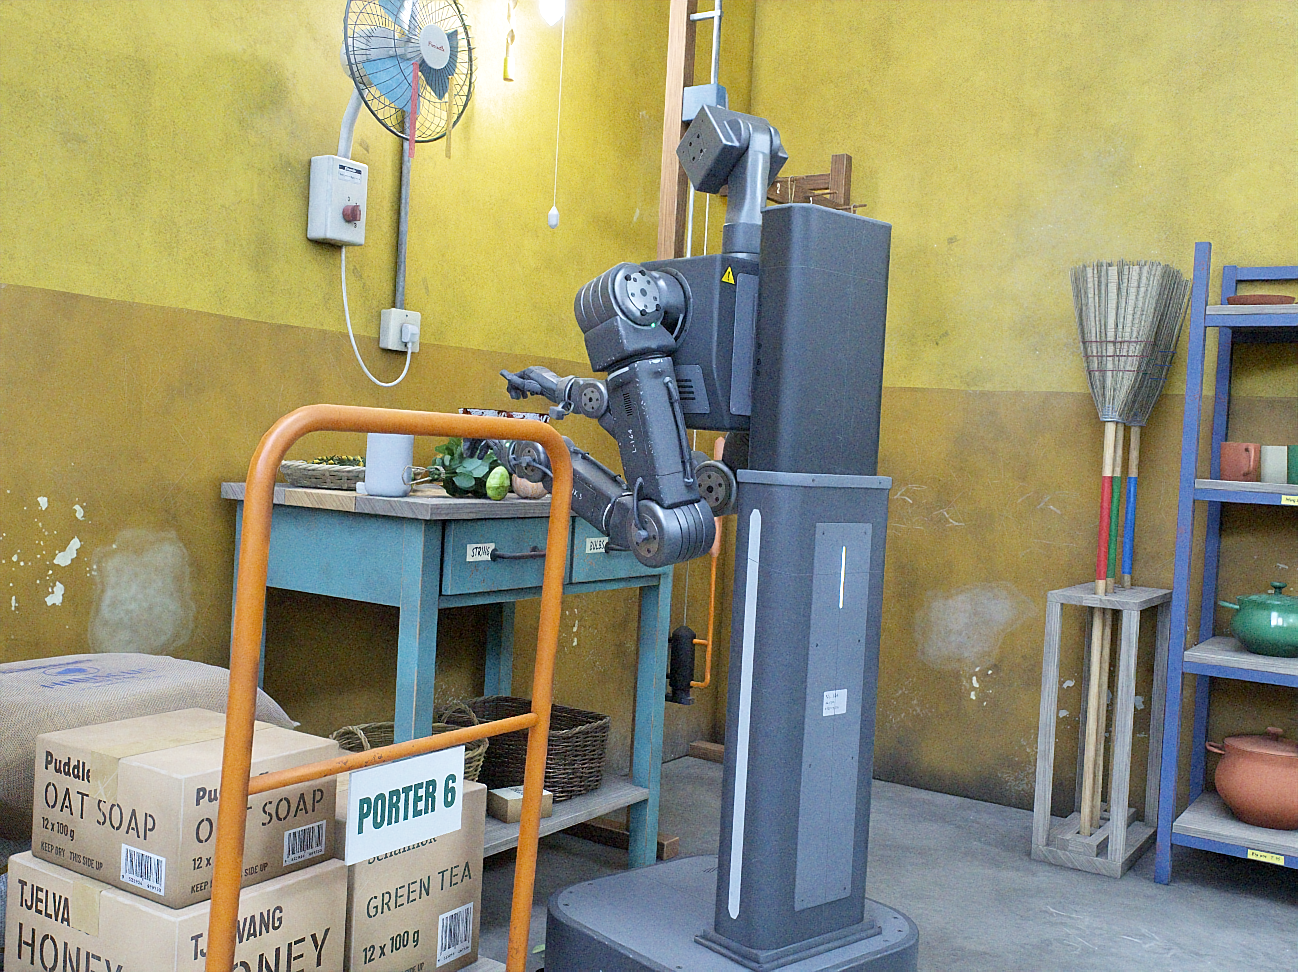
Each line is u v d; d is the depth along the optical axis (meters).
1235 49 3.110
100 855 1.386
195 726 1.532
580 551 2.394
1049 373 3.351
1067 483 3.323
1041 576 3.358
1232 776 2.828
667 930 1.741
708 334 1.701
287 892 1.417
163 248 2.205
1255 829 2.799
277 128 2.392
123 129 2.129
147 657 1.951
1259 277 3.052
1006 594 3.408
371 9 2.358
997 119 3.435
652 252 3.461
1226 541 3.110
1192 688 3.150
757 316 1.684
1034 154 3.379
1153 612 3.202
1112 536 2.998
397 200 2.660
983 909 2.605
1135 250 3.235
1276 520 3.050
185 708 1.751
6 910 1.454
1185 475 2.805
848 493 1.691
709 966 1.628
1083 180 3.308
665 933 1.730
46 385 2.042
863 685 1.733
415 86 2.305
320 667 2.559
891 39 3.606
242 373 2.358
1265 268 3.045
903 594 3.569
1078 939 2.468
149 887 1.340
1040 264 3.367
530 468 1.899
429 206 2.739
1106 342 2.920
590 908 1.808
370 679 2.676
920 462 3.546
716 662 3.880
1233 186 3.110
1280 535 3.045
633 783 2.696
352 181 2.472
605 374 3.313
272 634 2.452
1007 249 3.416
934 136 3.533
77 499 2.099
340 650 2.601
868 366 1.727
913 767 3.548
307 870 1.459
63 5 2.029
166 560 2.246
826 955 1.684
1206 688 3.102
